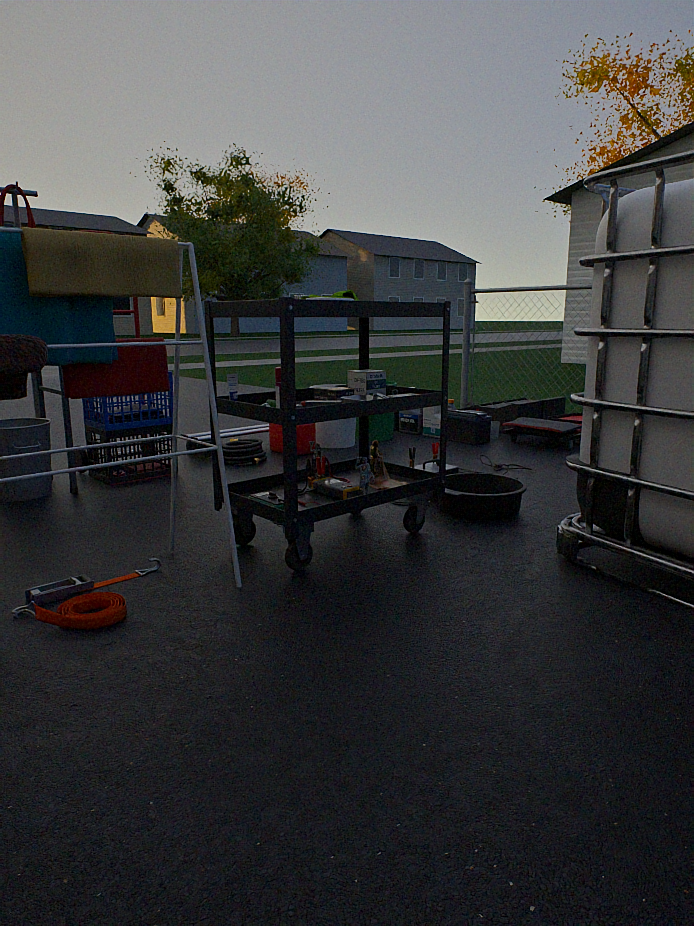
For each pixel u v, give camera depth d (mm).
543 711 1313
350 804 1063
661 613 1747
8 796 1083
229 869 938
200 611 1767
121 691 1388
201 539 2345
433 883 914
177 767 1152
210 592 1889
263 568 2070
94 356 1739
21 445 2794
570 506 2744
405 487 2258
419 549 2237
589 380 2004
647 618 1719
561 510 2687
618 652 1544
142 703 1344
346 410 2012
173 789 1098
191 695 1372
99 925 852
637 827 1013
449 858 956
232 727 1264
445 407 2332
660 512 1830
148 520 2568
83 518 2596
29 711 1318
